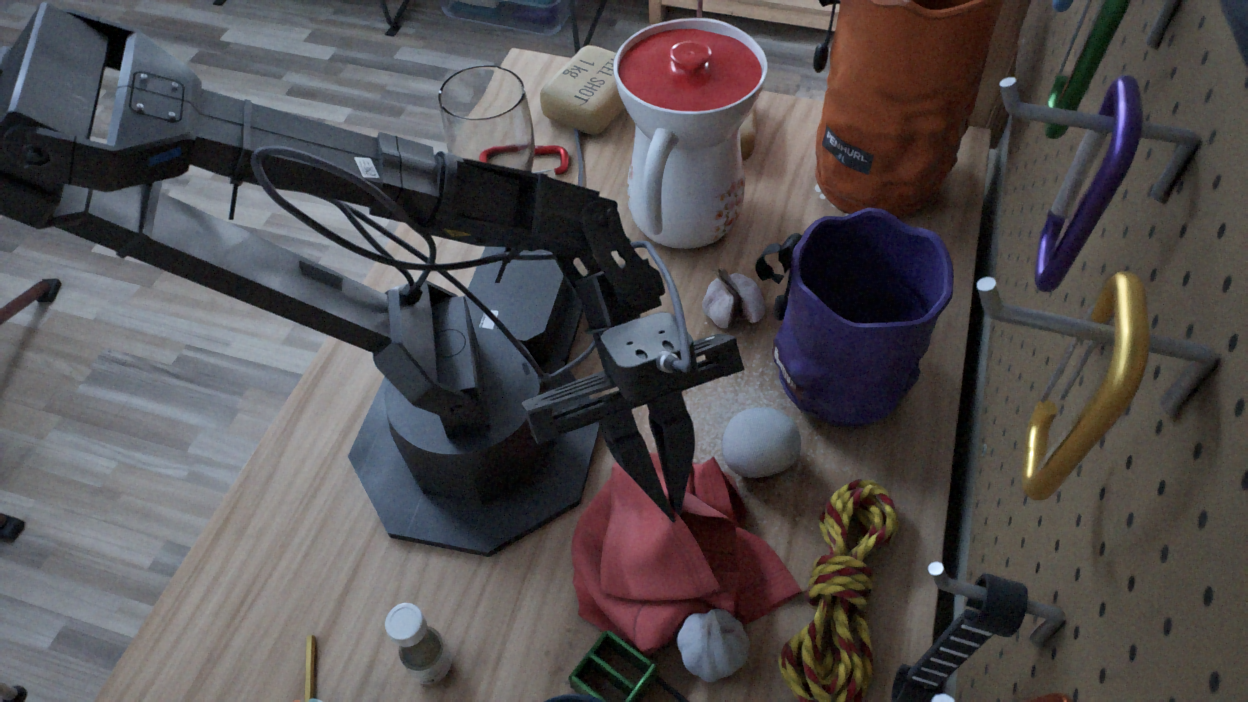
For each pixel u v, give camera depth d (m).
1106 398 0.284
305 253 2.152
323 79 2.553
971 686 0.495
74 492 1.782
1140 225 0.397
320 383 0.820
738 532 0.701
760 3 2.509
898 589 0.690
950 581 0.379
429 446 0.681
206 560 0.720
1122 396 0.281
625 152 0.996
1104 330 0.293
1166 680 0.274
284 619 0.689
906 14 0.729
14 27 2.742
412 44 2.642
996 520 0.526
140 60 0.465
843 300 0.791
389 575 0.708
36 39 0.436
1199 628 0.262
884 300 0.772
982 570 0.531
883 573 0.698
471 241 0.592
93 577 1.675
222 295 2.080
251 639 0.680
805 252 0.719
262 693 0.656
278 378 1.934
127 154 0.428
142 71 0.461
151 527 1.732
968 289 0.865
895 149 0.835
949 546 0.766
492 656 0.668
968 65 0.773
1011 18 0.915
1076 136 0.556
